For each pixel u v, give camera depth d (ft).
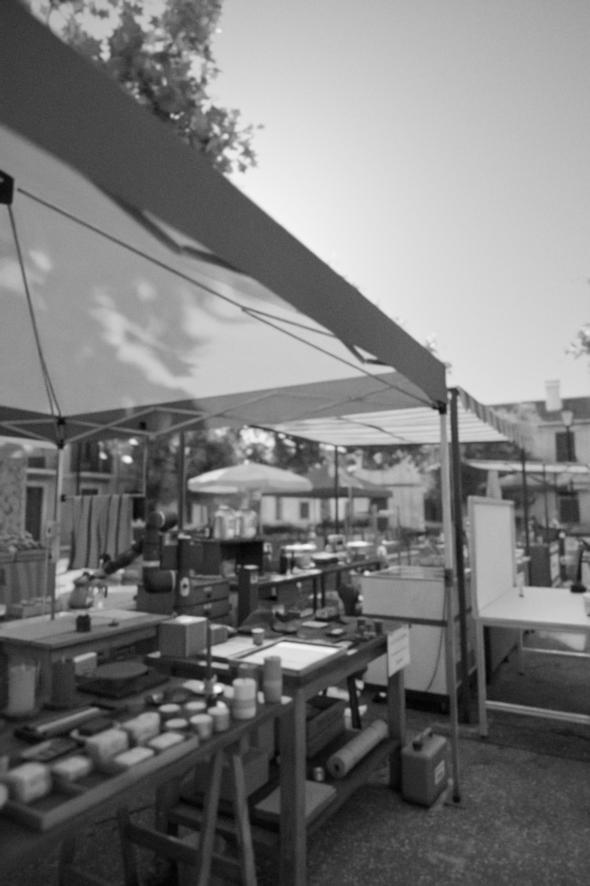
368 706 13.149
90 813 3.748
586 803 8.660
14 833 3.496
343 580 30.785
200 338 9.954
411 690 12.843
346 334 6.037
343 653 7.418
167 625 7.458
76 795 3.908
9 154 5.131
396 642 8.981
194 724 4.945
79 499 13.834
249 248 4.435
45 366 11.728
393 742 9.110
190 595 11.710
